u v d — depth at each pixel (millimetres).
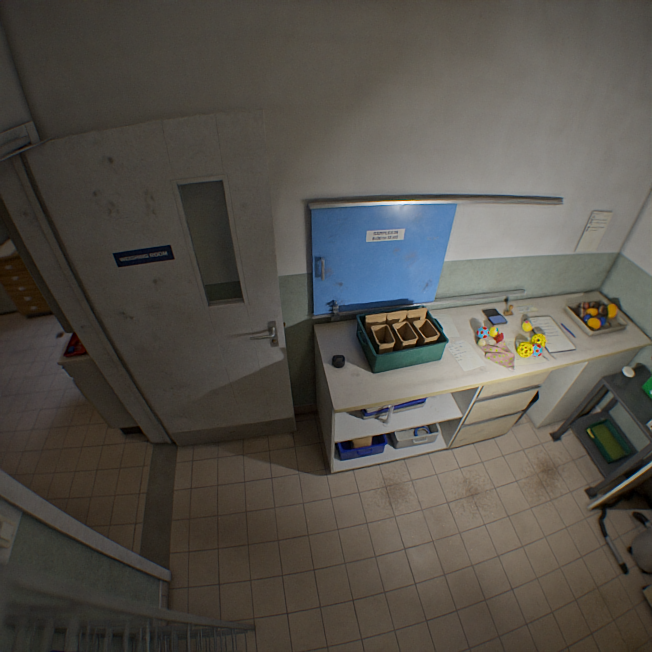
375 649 1429
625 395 1773
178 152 1065
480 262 1898
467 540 1848
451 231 1713
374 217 1539
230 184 1187
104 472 2089
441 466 2226
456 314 2043
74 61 879
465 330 1935
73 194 1058
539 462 2217
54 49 833
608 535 1780
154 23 877
